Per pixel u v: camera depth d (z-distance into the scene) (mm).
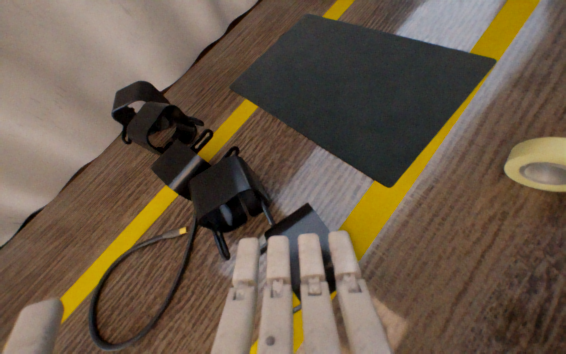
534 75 262
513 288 188
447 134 261
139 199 361
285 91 367
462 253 208
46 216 411
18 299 342
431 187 241
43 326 94
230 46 482
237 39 486
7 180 369
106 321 283
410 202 241
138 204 356
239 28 504
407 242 225
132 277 301
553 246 192
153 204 347
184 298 267
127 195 373
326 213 262
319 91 345
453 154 249
